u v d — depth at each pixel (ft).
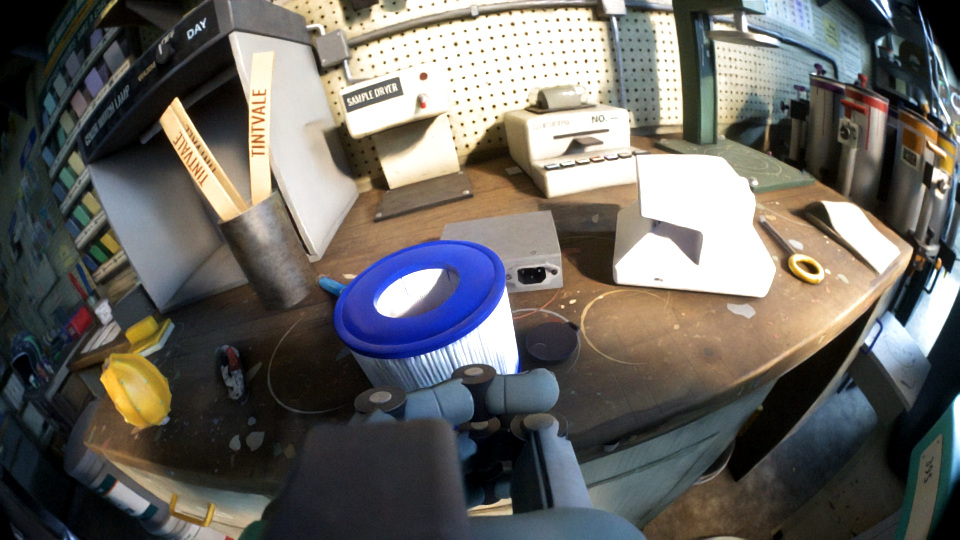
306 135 1.498
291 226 1.158
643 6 1.580
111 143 0.927
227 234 0.962
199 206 2.014
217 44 0.832
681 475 0.934
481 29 1.745
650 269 0.788
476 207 1.556
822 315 0.548
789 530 1.455
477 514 0.782
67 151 1.195
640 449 0.673
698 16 1.217
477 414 0.294
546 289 0.941
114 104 0.745
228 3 0.709
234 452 0.639
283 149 1.244
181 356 1.065
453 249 0.702
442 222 1.494
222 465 0.604
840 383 1.925
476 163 2.249
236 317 1.223
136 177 1.310
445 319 0.519
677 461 0.794
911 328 1.821
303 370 0.866
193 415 0.763
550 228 0.984
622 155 1.387
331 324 1.026
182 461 0.609
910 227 0.629
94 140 0.790
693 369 0.597
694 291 0.783
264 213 1.003
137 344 1.144
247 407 0.771
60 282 2.062
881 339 1.164
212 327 1.205
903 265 0.504
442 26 1.711
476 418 0.295
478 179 1.920
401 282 0.706
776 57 1.700
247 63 0.931
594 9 1.664
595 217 1.234
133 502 1.406
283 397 0.787
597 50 1.855
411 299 0.733
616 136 1.549
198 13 0.681
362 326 0.549
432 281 0.722
